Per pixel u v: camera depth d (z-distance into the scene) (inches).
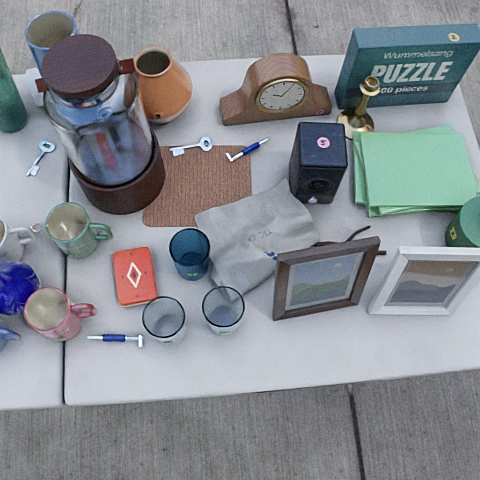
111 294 38.56
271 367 36.90
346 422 63.19
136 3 87.37
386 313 38.24
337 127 37.01
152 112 40.56
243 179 42.26
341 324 38.17
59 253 39.66
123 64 30.81
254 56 83.57
